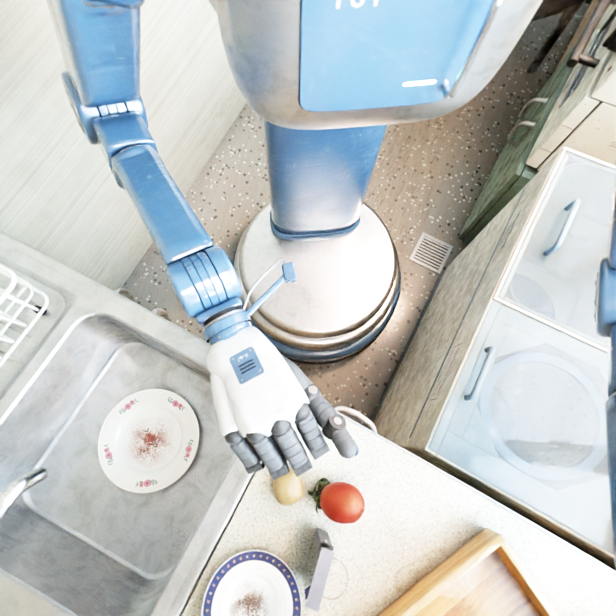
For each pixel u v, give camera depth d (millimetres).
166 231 611
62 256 1304
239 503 696
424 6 415
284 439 517
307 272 1413
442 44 456
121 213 1460
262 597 657
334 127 586
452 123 1901
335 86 493
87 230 1348
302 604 661
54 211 1193
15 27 900
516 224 984
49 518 845
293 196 1181
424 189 1817
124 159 710
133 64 630
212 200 1787
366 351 1633
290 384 528
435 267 1724
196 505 854
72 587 707
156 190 663
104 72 626
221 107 1735
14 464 808
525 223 921
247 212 1776
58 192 1175
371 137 979
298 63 464
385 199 1802
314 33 429
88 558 793
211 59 1529
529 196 1006
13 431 761
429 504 699
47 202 1158
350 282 1407
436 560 680
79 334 793
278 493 666
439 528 691
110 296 780
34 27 931
